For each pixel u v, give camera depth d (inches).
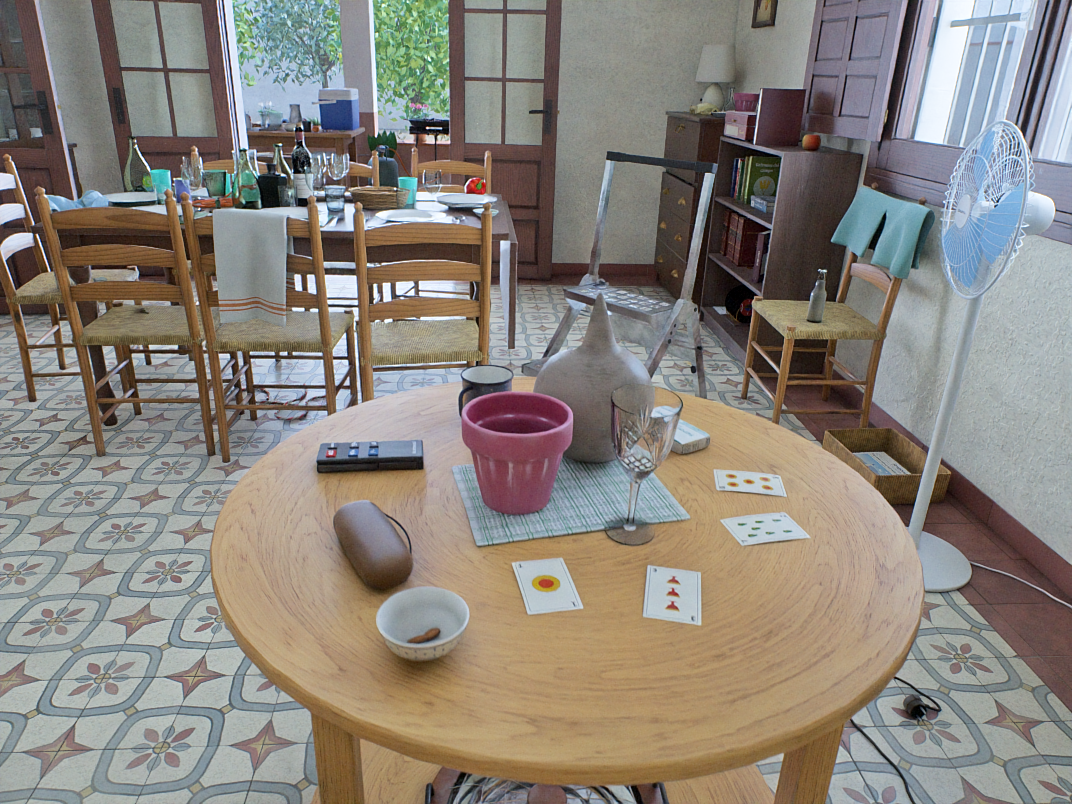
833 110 129.04
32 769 58.82
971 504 98.71
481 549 36.41
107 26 173.77
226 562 34.90
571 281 203.26
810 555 36.69
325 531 37.46
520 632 31.06
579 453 42.84
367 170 145.16
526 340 157.08
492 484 38.25
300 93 698.66
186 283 97.15
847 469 44.99
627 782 25.40
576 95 192.44
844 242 122.26
